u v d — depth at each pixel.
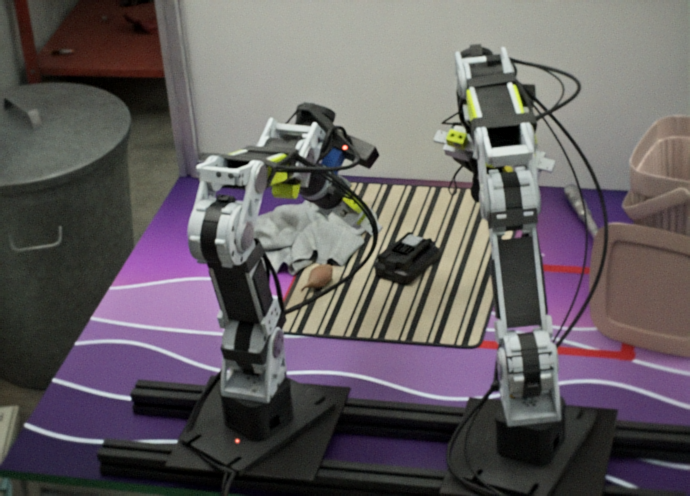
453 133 2.893
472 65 2.717
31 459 2.793
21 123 4.046
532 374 2.538
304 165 2.682
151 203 4.942
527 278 2.574
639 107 3.237
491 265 2.581
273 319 2.641
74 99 4.158
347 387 2.808
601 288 2.906
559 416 2.565
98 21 5.450
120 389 2.932
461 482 2.590
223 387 2.681
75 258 4.049
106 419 2.866
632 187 2.814
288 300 3.108
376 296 3.096
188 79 3.423
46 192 3.929
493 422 2.703
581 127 3.287
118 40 5.322
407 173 3.430
